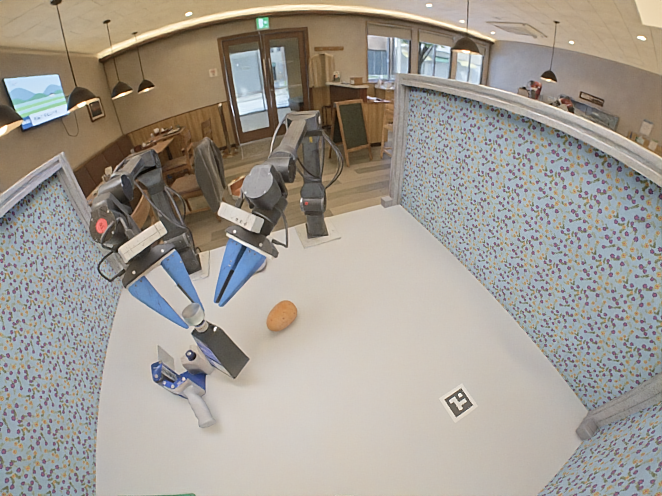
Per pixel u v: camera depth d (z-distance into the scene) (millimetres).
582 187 330
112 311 625
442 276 738
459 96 560
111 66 2403
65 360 340
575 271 383
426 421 422
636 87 1879
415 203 949
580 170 324
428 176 821
